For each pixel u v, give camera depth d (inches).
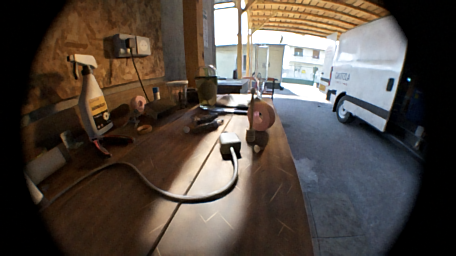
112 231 3.77
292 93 246.65
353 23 103.23
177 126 13.77
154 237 3.95
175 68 32.92
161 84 27.32
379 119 53.38
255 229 4.38
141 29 18.60
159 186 6.42
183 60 35.91
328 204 35.97
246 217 4.90
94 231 3.51
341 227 27.43
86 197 4.95
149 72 23.37
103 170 7.11
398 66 35.38
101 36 12.22
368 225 24.63
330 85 121.46
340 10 89.05
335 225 28.63
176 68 33.36
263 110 11.11
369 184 38.87
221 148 8.89
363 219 27.12
